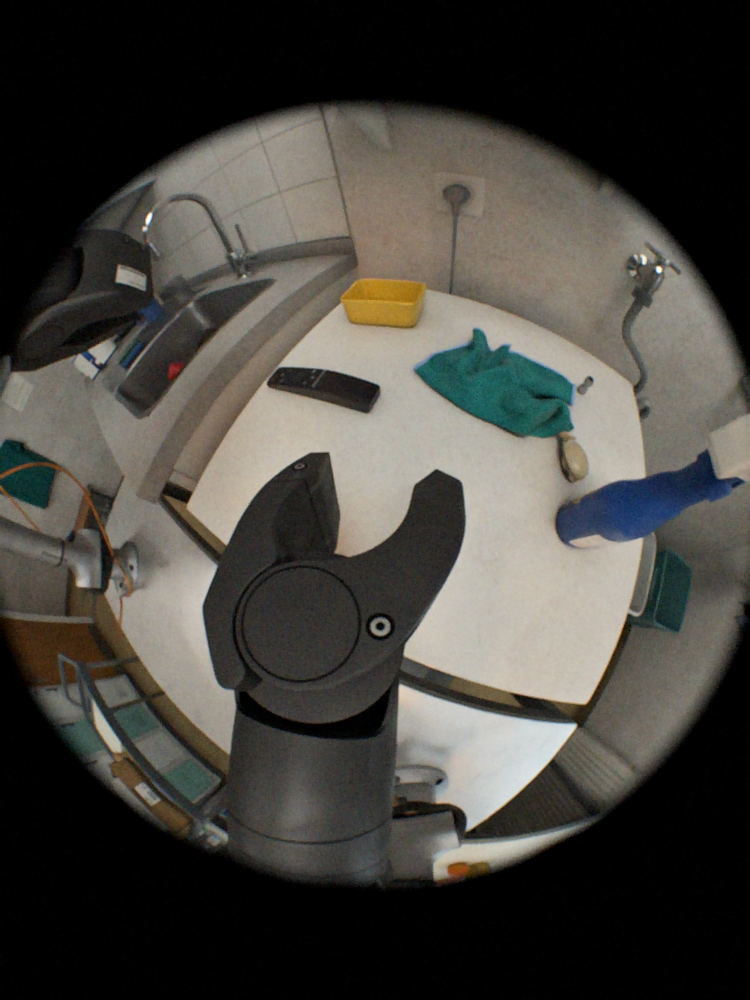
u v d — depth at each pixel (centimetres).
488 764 15.5
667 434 25.5
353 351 30.0
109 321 7.1
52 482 64.1
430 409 25.7
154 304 41.7
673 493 6.9
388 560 7.5
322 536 14.2
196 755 66.1
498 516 21.4
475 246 23.6
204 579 28.3
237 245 33.6
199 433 28.6
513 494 21.8
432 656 18.4
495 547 20.7
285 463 25.9
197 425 27.3
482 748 16.9
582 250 12.6
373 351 29.6
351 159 10.9
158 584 29.0
